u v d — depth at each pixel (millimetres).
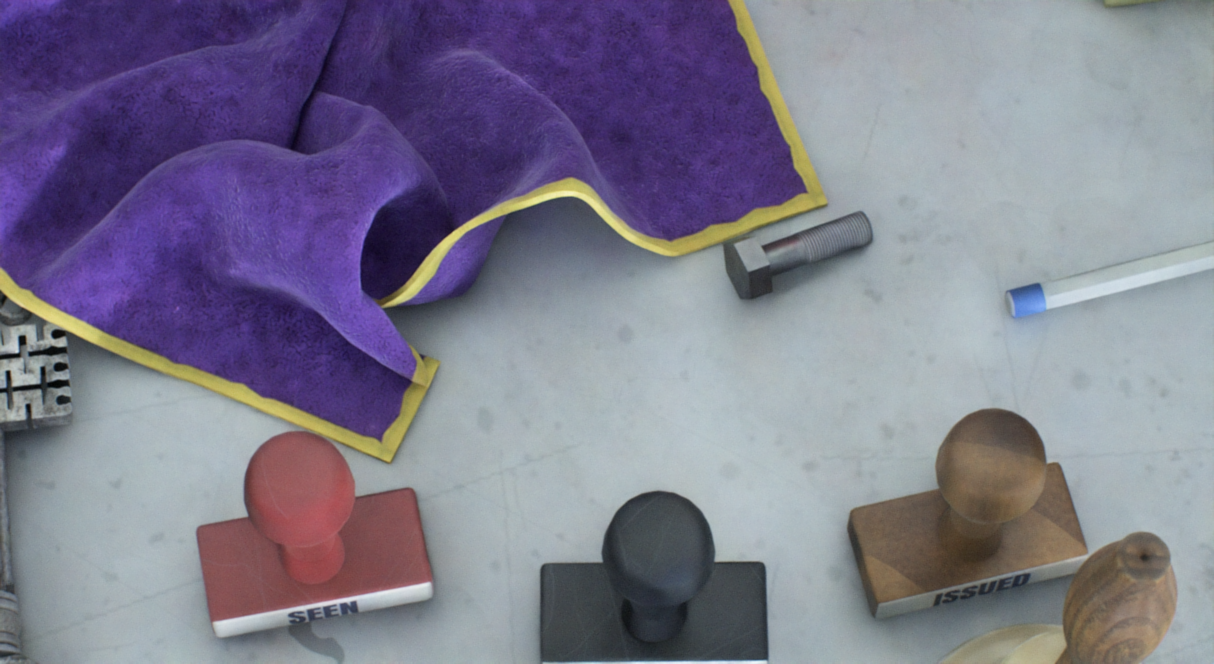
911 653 844
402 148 870
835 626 848
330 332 882
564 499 863
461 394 877
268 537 791
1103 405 877
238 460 868
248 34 922
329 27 894
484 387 878
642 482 866
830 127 915
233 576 834
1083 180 908
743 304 890
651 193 902
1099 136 914
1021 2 934
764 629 829
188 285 884
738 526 860
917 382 879
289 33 900
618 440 871
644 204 901
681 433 872
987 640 838
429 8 923
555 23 927
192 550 856
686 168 906
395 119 912
